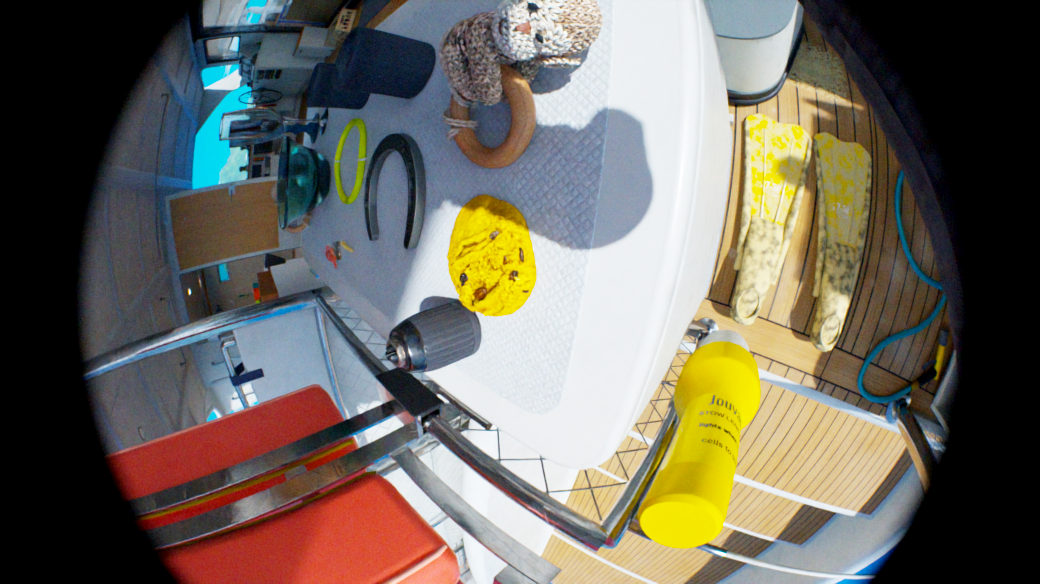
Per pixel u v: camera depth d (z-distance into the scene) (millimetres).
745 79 347
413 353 176
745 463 810
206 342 2134
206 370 2150
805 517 734
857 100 221
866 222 307
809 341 472
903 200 208
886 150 208
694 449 169
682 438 193
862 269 346
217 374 2300
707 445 168
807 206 424
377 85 178
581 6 79
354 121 293
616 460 1502
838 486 498
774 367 544
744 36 220
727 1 202
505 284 170
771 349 545
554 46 97
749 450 798
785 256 489
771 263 479
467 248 188
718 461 152
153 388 805
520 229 169
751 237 510
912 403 208
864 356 357
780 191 456
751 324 574
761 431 765
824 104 302
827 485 540
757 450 776
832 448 550
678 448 183
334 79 167
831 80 255
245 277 3697
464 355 208
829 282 390
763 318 552
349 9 1504
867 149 256
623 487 1801
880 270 305
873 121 208
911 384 217
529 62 131
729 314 609
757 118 438
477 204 187
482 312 188
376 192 287
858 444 462
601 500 1957
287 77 2166
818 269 422
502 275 173
